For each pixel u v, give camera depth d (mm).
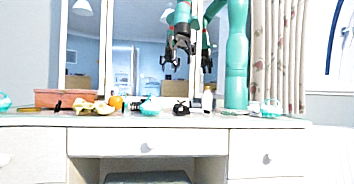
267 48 1005
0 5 964
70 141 568
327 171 1107
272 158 617
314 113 1190
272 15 1009
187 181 843
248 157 639
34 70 983
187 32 780
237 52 795
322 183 1107
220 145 626
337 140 1109
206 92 885
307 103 1182
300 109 1045
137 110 740
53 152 562
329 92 1184
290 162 659
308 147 1091
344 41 1410
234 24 855
